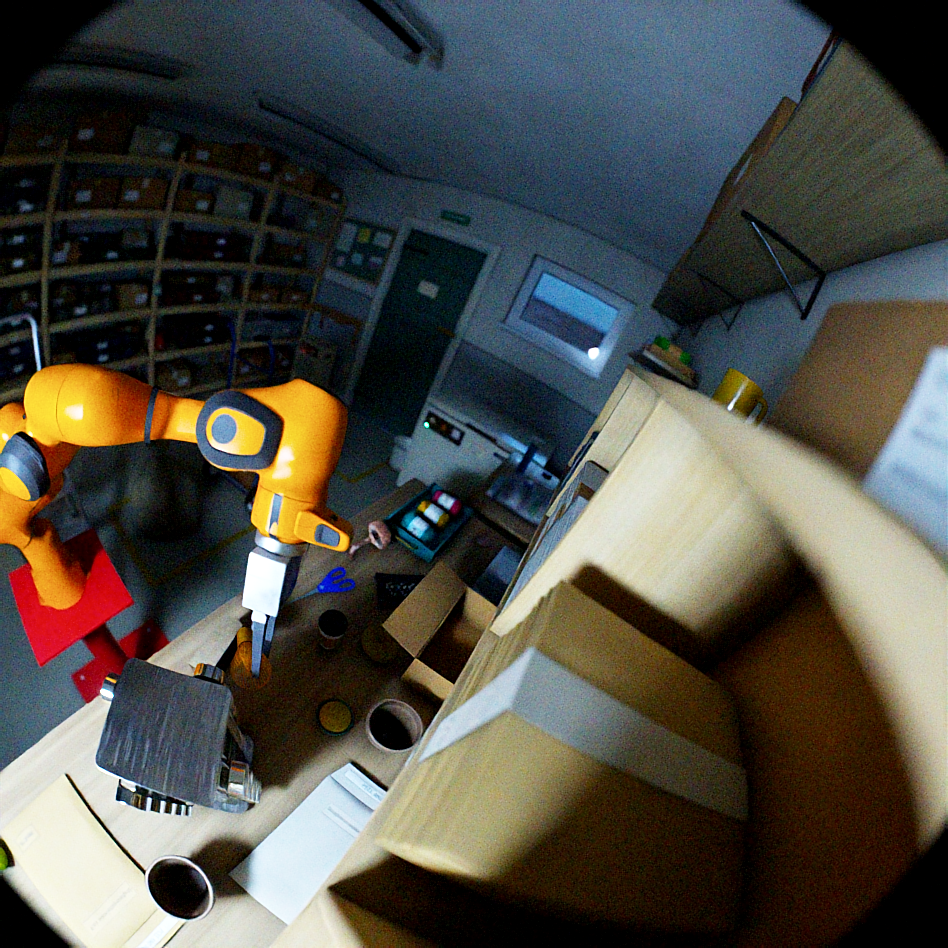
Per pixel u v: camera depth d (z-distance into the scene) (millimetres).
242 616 694
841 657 153
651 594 323
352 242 2878
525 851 106
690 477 269
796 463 59
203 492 1944
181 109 1005
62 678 730
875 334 73
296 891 290
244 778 261
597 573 343
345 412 386
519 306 2589
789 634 229
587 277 2242
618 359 2375
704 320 1347
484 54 544
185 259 1848
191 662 497
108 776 279
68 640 458
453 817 118
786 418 138
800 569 237
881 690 97
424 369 3139
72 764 244
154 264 1596
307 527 367
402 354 3176
